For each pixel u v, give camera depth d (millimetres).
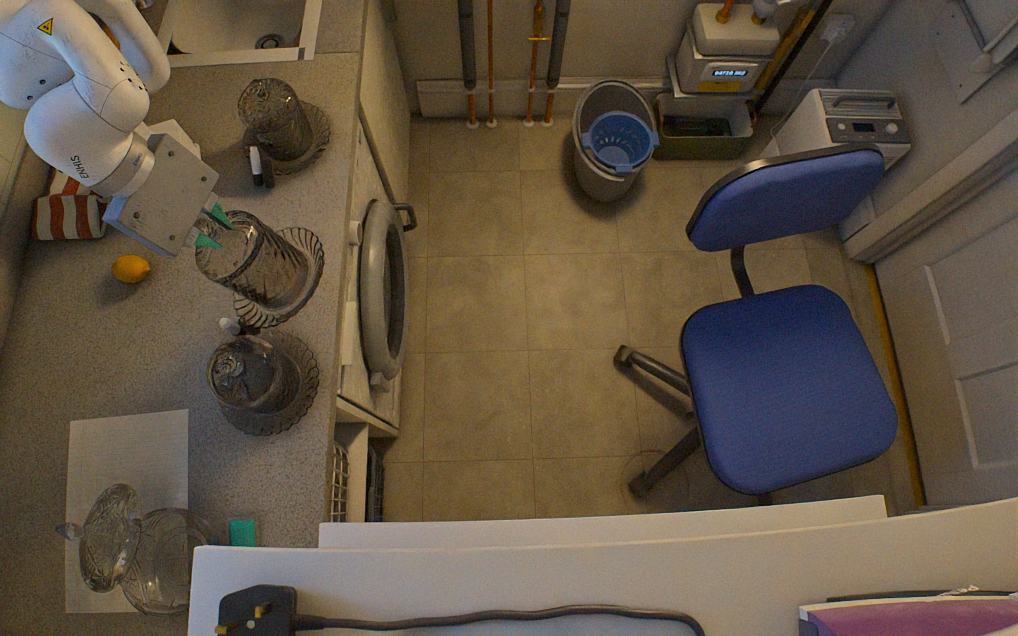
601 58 1916
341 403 1089
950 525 392
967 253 1520
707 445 1245
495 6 1692
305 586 379
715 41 1619
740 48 1641
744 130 2040
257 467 856
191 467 853
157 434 870
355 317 1107
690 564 386
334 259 982
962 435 1519
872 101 1609
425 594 378
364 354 1316
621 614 370
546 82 1938
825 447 1204
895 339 1835
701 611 375
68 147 518
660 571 385
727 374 1261
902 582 378
